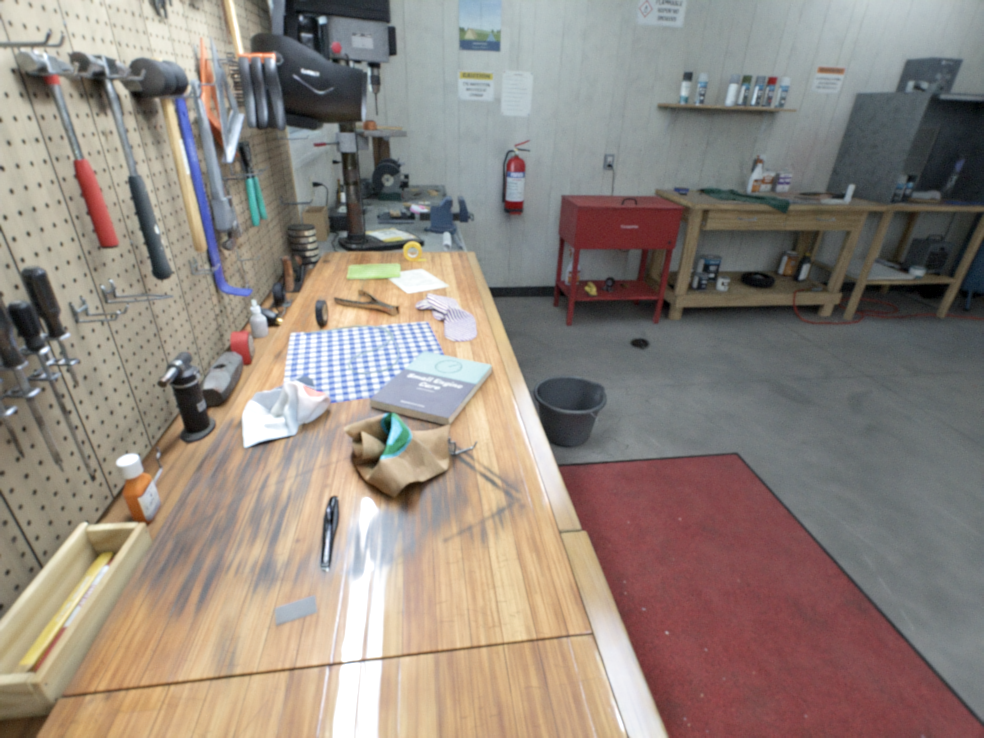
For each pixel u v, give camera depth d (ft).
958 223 14.922
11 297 1.930
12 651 1.772
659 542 6.201
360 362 3.741
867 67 12.465
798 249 14.168
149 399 2.870
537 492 2.568
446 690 1.690
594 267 13.855
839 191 13.345
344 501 2.460
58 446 2.148
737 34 11.690
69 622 1.875
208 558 2.130
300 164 6.912
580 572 2.139
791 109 12.016
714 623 5.248
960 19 12.266
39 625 1.894
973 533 6.560
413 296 5.051
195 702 1.628
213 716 1.593
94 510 2.365
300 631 1.856
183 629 1.846
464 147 11.947
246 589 2.004
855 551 6.213
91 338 2.387
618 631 1.904
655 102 12.112
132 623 1.859
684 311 13.410
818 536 6.412
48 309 1.968
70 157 2.287
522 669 1.762
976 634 5.267
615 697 1.694
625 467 7.470
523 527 2.353
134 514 2.387
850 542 6.342
